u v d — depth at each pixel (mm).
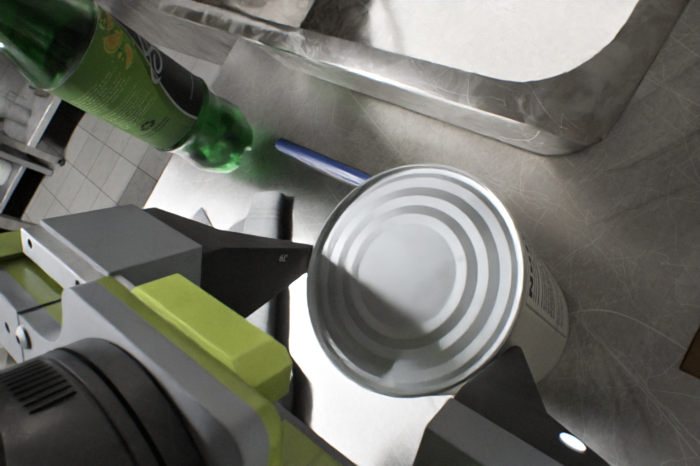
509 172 265
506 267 140
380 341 154
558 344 206
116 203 2173
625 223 227
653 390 202
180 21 1607
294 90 383
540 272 164
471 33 306
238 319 84
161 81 301
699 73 229
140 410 68
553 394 222
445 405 90
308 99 371
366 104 337
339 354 161
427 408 251
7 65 2643
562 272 235
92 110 293
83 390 68
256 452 65
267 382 77
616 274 222
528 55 280
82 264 116
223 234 154
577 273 232
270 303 315
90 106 288
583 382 217
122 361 75
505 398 102
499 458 80
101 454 62
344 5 380
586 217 237
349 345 160
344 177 318
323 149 347
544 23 280
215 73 2058
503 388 107
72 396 67
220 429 65
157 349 76
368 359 155
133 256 121
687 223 213
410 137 309
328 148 344
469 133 286
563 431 96
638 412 203
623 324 215
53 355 77
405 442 252
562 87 159
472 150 282
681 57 236
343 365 159
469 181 154
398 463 250
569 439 93
